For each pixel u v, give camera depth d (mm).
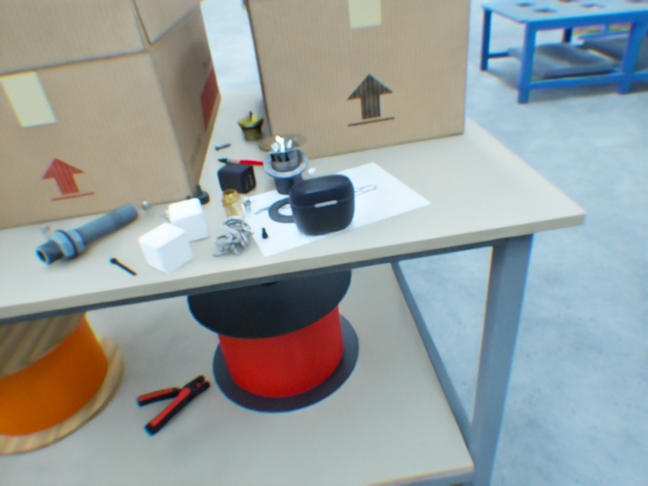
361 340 1249
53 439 1071
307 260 549
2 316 541
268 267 548
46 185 676
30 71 590
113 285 544
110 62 596
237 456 998
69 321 1058
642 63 3220
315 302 1017
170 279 542
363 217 610
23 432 1080
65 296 537
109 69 601
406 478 918
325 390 1117
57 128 634
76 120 631
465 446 958
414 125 792
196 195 697
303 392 1119
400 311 1327
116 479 982
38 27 563
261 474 957
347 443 996
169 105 646
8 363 961
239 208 625
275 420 1065
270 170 669
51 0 549
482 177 669
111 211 653
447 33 718
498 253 651
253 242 589
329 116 758
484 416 831
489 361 753
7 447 1065
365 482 918
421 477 923
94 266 584
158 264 548
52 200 689
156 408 1132
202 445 1031
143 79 613
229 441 1032
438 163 725
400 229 576
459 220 578
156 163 678
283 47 689
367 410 1060
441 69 747
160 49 642
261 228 586
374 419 1038
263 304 1032
